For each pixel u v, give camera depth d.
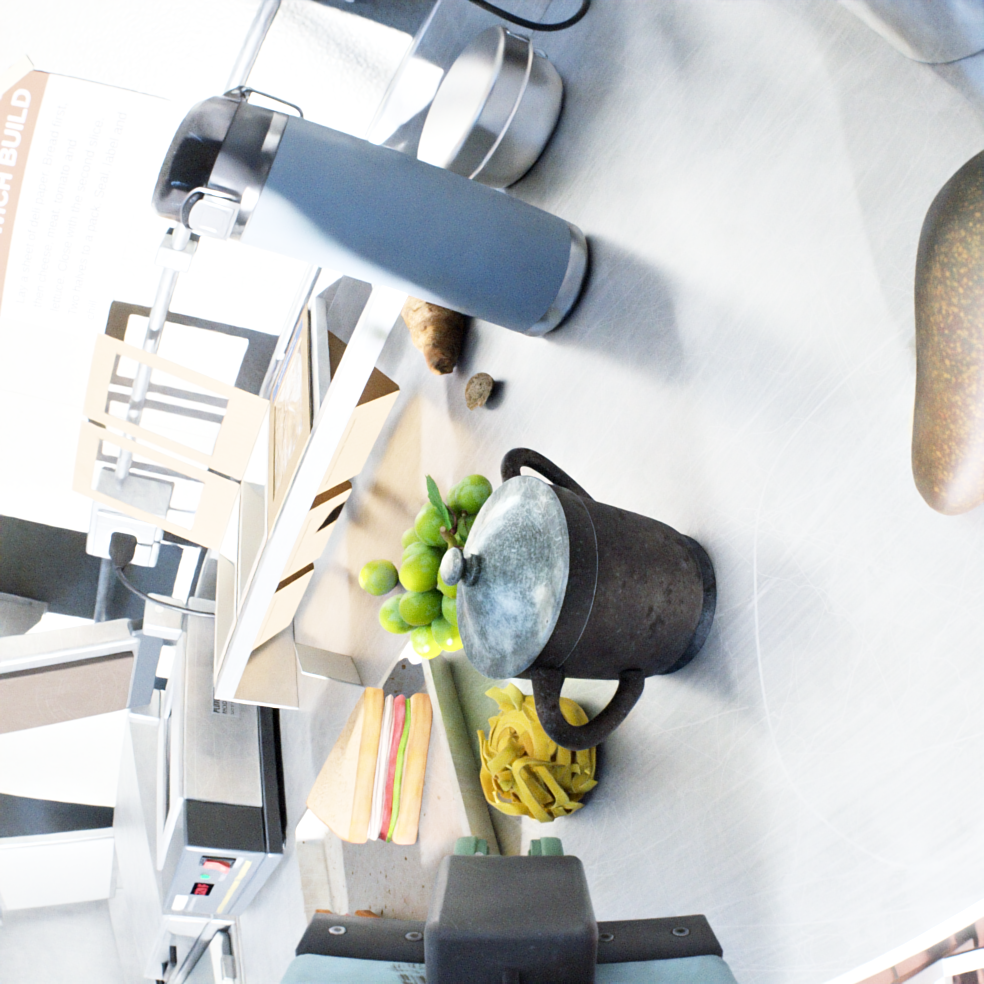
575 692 0.365
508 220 0.403
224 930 0.975
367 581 0.586
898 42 0.220
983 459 0.168
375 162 0.367
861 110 0.257
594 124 0.469
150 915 1.036
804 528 0.260
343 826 0.462
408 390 0.680
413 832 0.471
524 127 0.499
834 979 0.191
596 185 0.450
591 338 0.420
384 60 0.643
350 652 0.675
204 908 0.834
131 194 0.669
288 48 0.612
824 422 0.260
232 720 0.829
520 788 0.316
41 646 0.797
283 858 0.759
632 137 0.421
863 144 0.256
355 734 0.473
